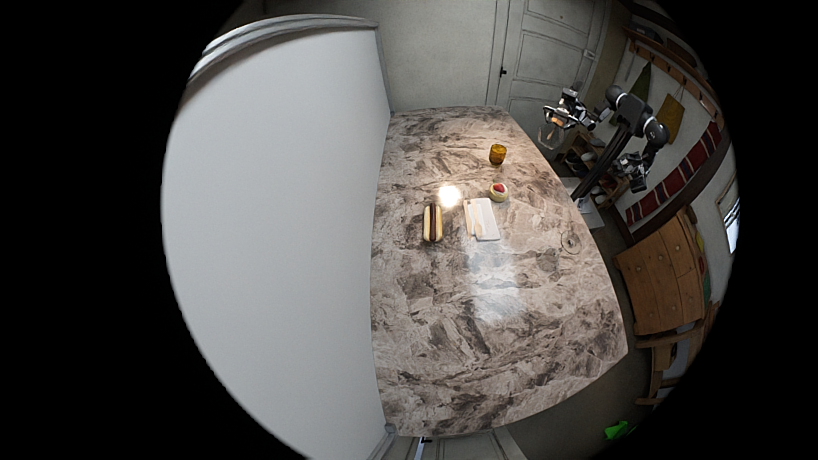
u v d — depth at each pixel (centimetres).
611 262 116.8
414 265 52.3
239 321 6.6
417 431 21.1
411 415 24.8
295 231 21.8
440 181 72.9
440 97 116.9
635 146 101.7
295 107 21.2
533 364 33.6
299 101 22.0
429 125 100.7
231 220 9.6
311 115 26.6
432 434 20.6
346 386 19.3
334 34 27.9
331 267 30.5
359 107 53.8
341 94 39.2
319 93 28.4
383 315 42.9
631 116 42.7
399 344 38.2
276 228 17.5
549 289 46.7
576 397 54.3
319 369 15.8
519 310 43.7
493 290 47.7
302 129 24.2
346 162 43.8
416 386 31.0
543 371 31.7
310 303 21.1
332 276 30.1
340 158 40.3
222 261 7.1
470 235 57.3
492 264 52.4
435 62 94.1
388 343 38.1
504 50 89.9
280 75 15.1
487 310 44.3
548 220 61.6
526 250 54.9
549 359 33.7
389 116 106.7
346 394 17.7
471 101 123.1
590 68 94.3
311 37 19.3
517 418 22.9
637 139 97.3
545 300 44.8
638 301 77.7
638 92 72.7
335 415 11.1
